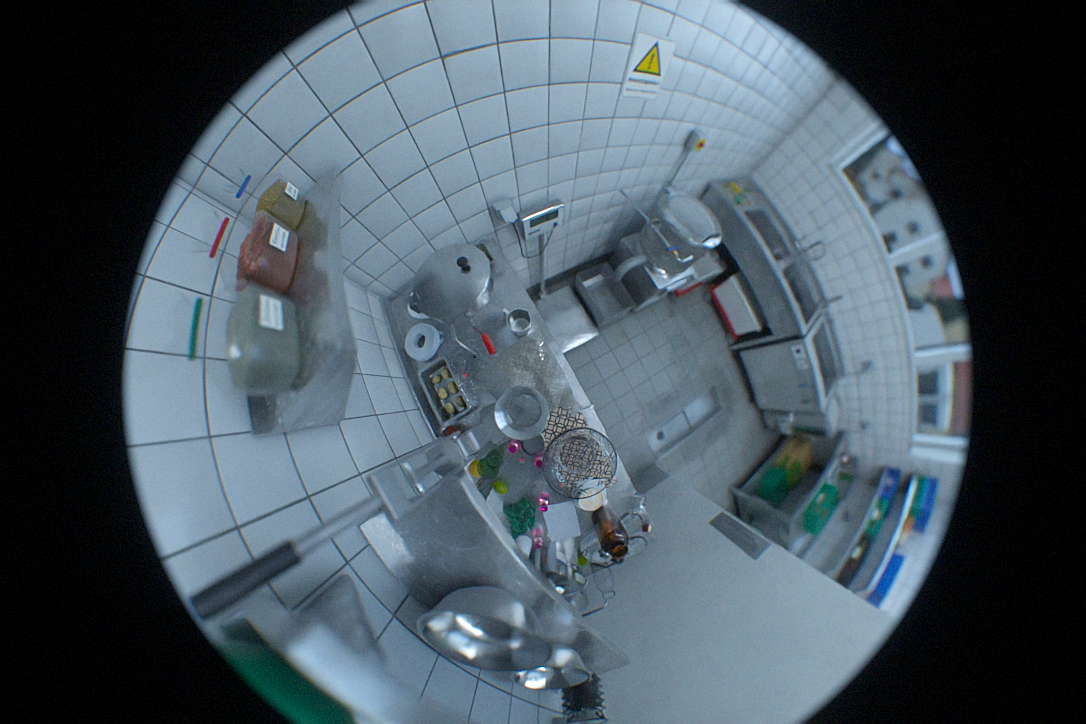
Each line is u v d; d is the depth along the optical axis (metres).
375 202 0.403
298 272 0.195
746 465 1.732
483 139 0.394
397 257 0.676
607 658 0.302
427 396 0.781
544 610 0.313
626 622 0.536
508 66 0.176
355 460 0.374
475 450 0.490
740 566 0.476
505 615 0.217
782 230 0.910
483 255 0.521
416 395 0.772
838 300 0.681
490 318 0.860
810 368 0.902
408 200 0.475
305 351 0.191
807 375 0.945
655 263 1.130
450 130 0.318
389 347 0.747
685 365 1.766
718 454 1.736
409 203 0.488
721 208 1.015
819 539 0.705
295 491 0.193
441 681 0.144
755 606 0.286
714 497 1.718
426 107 0.217
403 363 0.777
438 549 0.318
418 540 0.318
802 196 0.561
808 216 0.618
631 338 1.771
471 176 0.517
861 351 0.609
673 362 1.766
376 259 0.609
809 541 0.780
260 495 0.124
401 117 0.210
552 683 0.224
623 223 1.255
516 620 0.214
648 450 1.736
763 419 1.752
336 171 0.216
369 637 0.067
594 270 1.551
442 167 0.429
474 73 0.172
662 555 0.803
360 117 0.147
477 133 0.364
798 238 0.815
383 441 0.502
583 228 1.151
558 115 0.380
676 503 1.105
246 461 0.121
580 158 0.604
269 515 0.124
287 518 0.153
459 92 0.213
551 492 0.835
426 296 0.508
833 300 0.725
